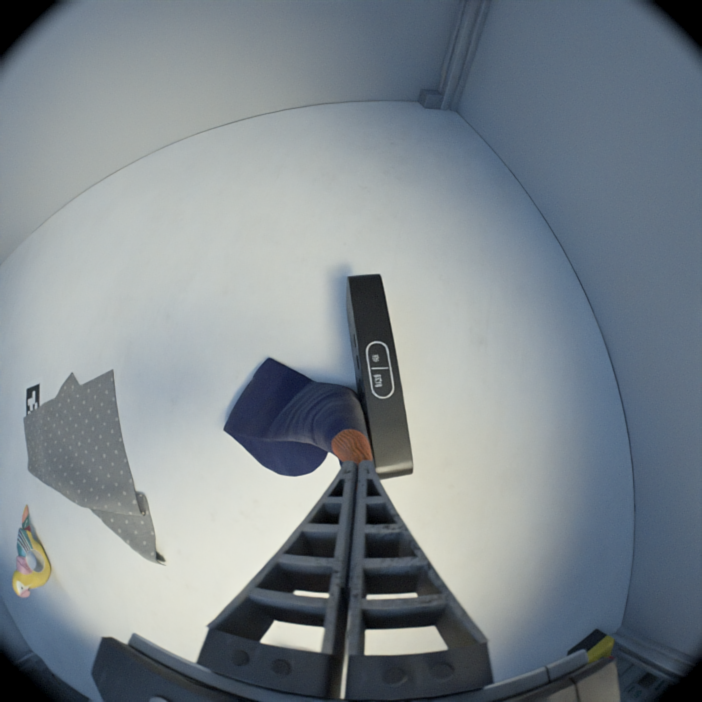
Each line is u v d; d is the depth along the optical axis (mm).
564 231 314
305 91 363
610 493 237
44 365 244
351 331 242
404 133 378
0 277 282
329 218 314
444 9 197
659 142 102
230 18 169
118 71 160
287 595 52
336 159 348
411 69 342
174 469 231
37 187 238
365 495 91
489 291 298
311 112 391
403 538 73
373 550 79
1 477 174
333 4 188
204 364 261
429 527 230
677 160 92
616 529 221
